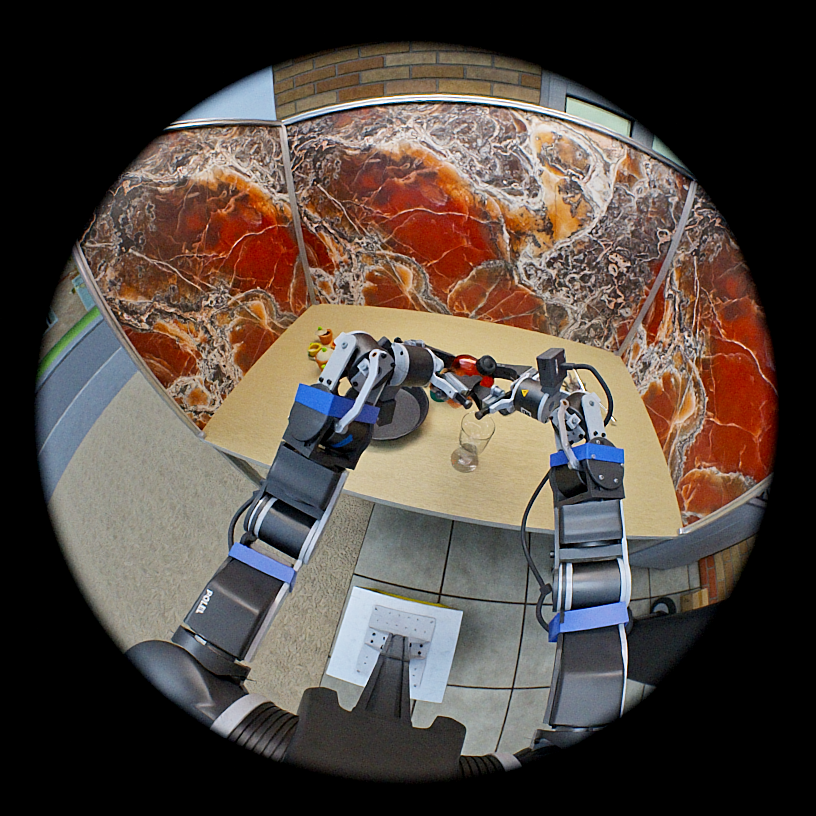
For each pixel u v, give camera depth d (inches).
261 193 24.38
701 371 18.03
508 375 16.97
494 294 37.12
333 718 3.99
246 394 30.43
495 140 19.67
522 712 23.89
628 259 25.09
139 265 13.53
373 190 28.36
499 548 46.43
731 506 11.02
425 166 24.51
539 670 29.29
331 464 10.41
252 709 3.17
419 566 44.77
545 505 21.04
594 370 9.92
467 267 34.90
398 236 33.45
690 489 17.64
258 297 31.66
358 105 17.96
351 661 21.28
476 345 36.60
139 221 11.45
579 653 5.13
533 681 27.98
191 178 14.18
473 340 37.44
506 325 40.76
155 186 11.00
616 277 27.89
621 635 5.07
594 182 19.44
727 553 25.93
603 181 18.78
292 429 9.75
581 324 35.92
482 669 31.02
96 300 10.17
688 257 17.75
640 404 29.24
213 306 24.40
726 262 11.45
